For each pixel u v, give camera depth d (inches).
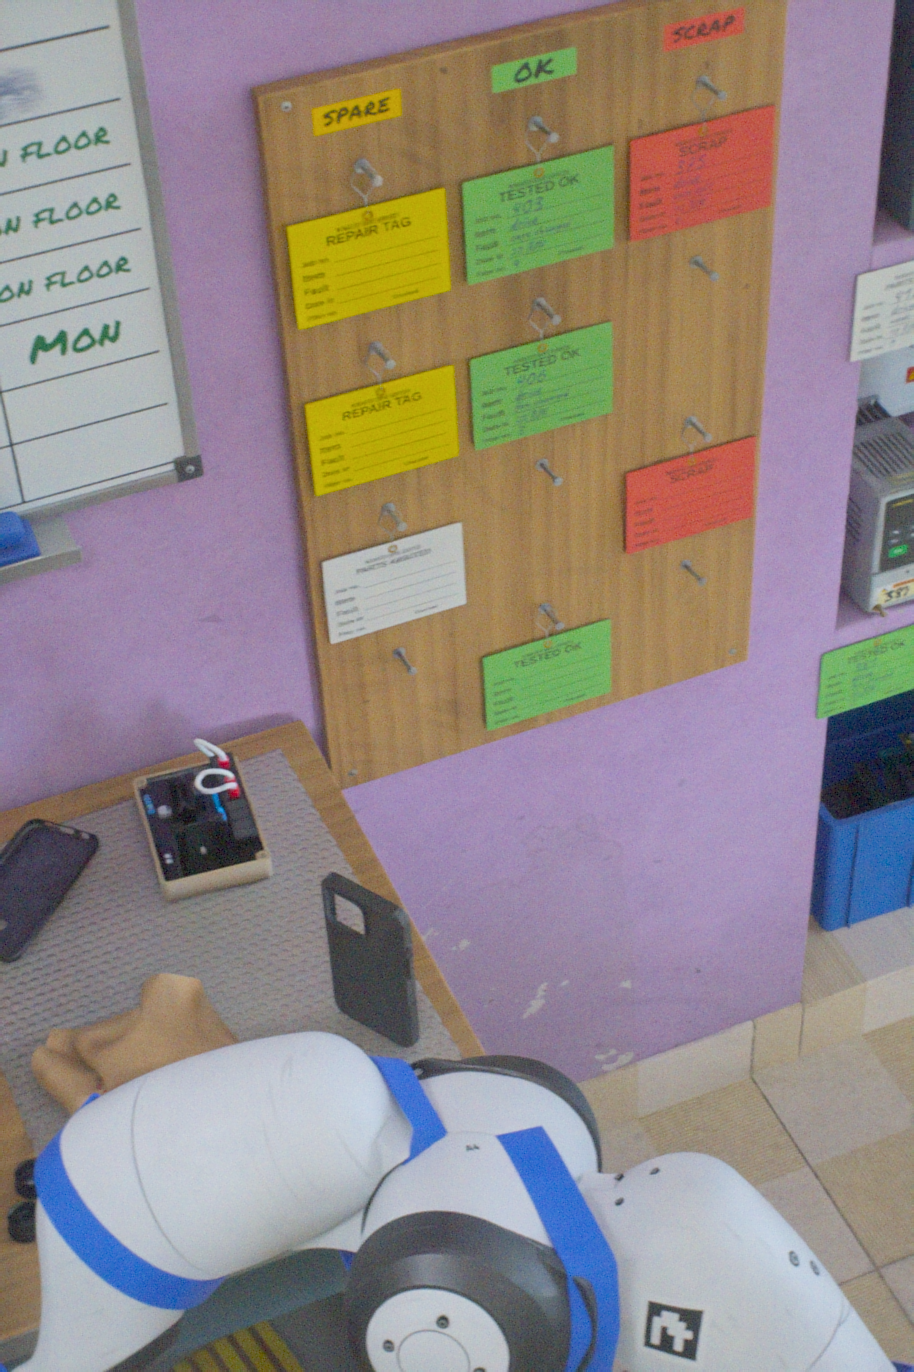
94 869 77.48
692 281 76.69
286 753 81.27
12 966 74.44
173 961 74.33
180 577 76.99
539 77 69.35
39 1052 70.16
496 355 75.09
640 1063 105.15
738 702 92.34
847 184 77.75
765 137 73.84
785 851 99.78
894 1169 105.06
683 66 71.17
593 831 93.80
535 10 68.78
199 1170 44.14
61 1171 45.59
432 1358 41.62
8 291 67.04
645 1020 103.54
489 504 79.34
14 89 63.18
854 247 79.64
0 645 75.78
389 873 90.47
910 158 78.84
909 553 90.88
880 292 81.23
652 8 69.42
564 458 79.38
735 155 73.81
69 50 63.13
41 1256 46.17
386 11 66.84
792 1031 108.26
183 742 81.74
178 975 70.53
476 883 92.94
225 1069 44.95
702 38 70.78
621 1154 106.25
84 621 76.54
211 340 71.57
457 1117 45.43
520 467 78.84
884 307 81.75
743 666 91.09
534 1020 100.25
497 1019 99.16
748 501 83.87
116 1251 44.95
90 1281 45.48
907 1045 110.27
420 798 88.46
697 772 94.07
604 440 79.59
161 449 72.71
